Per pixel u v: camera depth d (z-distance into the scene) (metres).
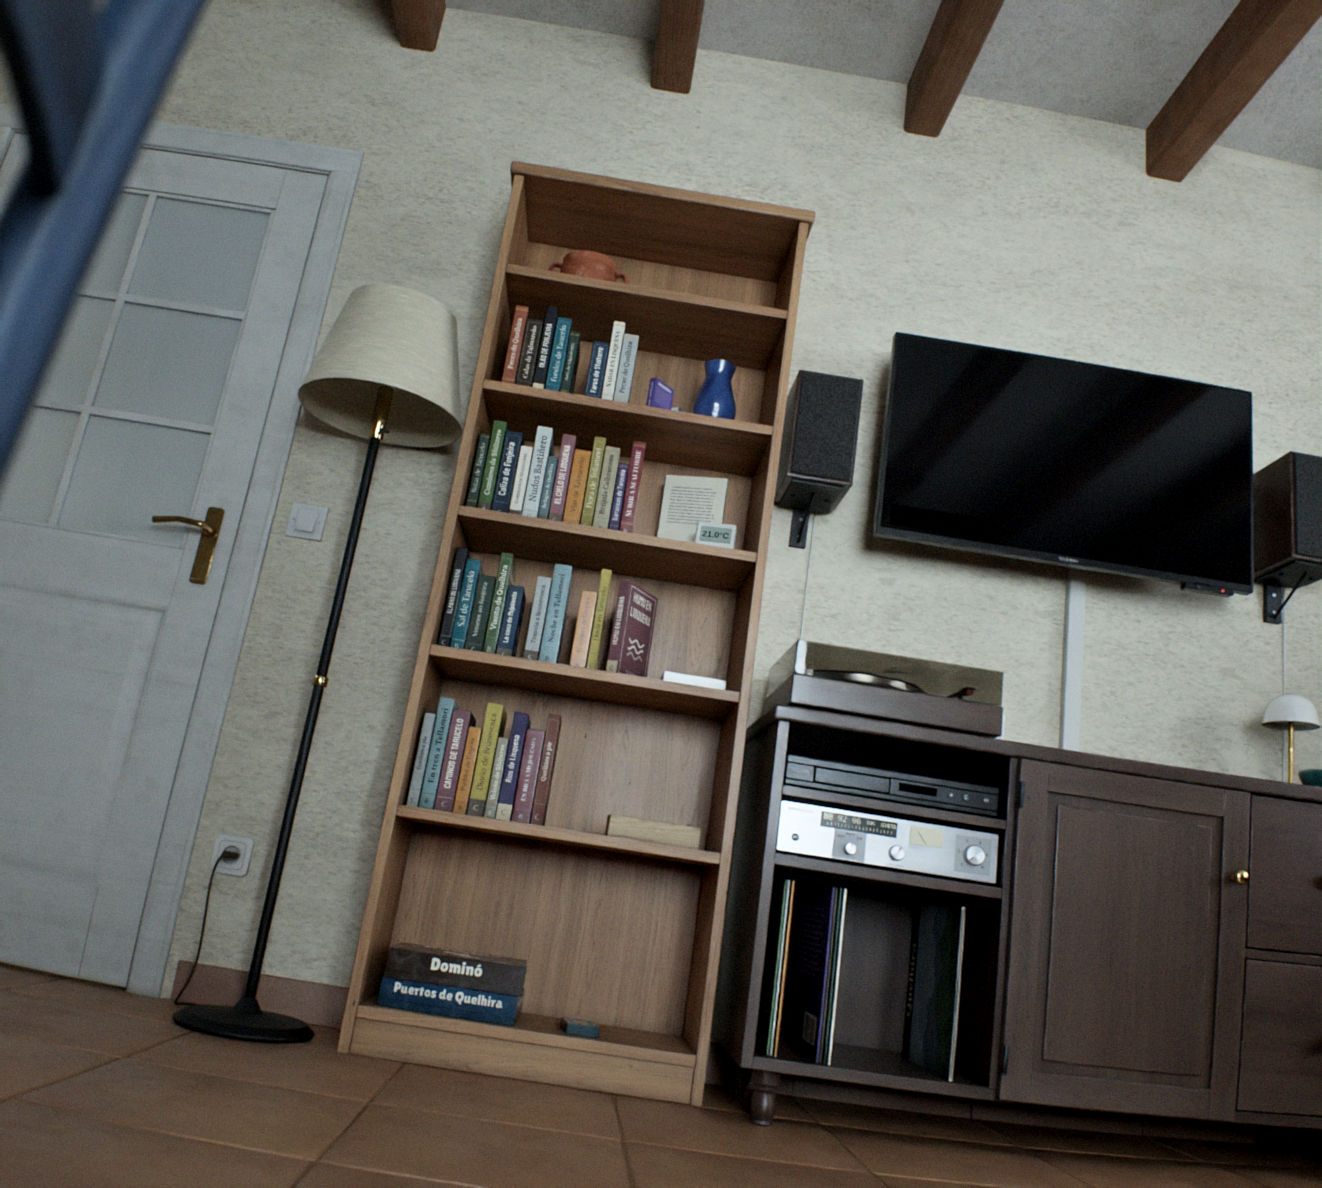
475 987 2.207
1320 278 3.079
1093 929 2.115
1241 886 2.151
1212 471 2.702
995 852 2.183
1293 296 3.056
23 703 2.551
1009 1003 2.067
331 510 2.714
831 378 2.647
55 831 2.483
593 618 2.505
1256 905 2.163
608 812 2.551
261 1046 2.058
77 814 2.496
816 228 3.006
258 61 3.028
